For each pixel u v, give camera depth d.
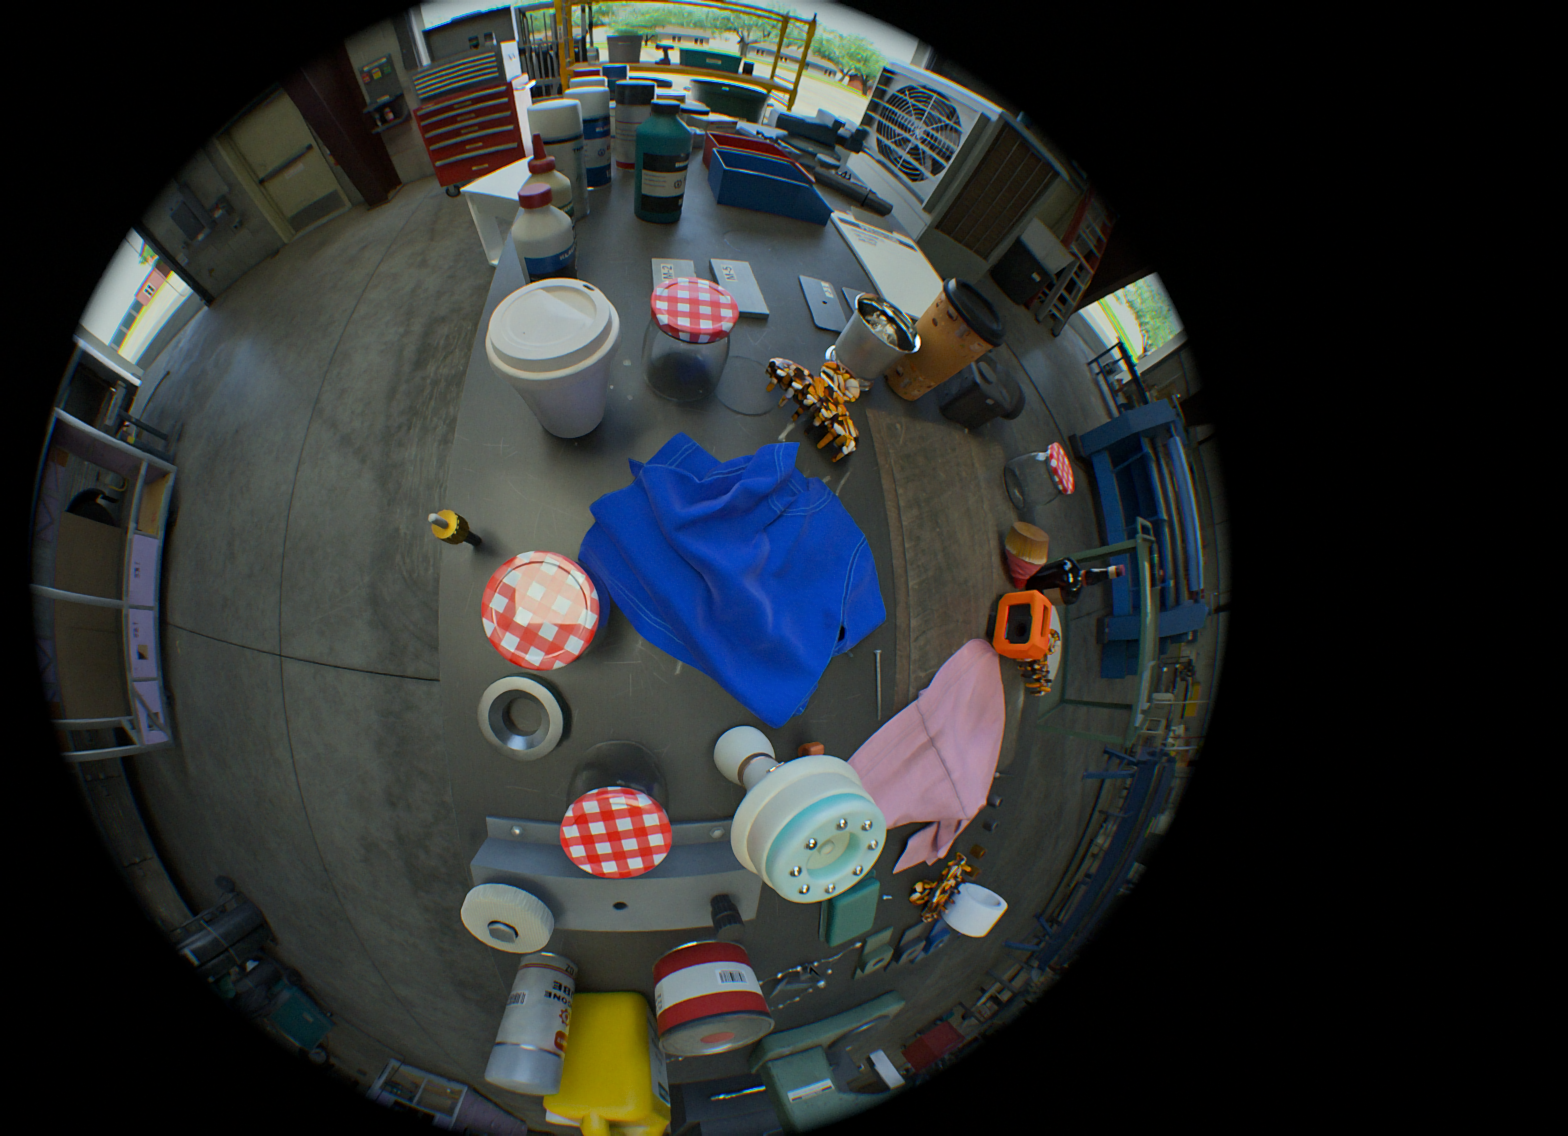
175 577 1.165
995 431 0.337
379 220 1.566
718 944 0.239
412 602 1.185
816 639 0.287
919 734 0.271
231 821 0.950
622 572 0.298
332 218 1.653
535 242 0.230
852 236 0.381
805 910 0.253
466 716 0.285
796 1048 0.148
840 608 0.280
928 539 0.310
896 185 1.018
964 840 0.257
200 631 1.129
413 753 1.107
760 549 0.286
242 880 0.846
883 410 0.331
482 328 0.339
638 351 0.334
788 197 0.344
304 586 1.184
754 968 0.238
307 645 1.150
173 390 1.418
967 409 0.301
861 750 0.281
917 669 0.292
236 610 1.157
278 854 0.957
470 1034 0.759
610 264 0.355
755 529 0.299
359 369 1.329
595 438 0.320
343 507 1.232
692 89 0.917
